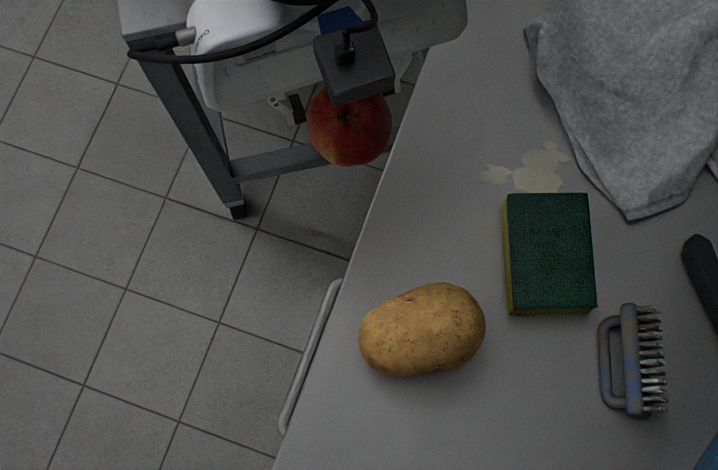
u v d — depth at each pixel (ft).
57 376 5.369
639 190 2.441
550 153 2.530
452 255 2.456
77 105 5.883
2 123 5.865
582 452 2.293
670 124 2.487
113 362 5.382
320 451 2.318
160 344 5.404
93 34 6.032
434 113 2.580
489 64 2.618
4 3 6.128
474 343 2.201
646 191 2.437
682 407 2.317
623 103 2.503
